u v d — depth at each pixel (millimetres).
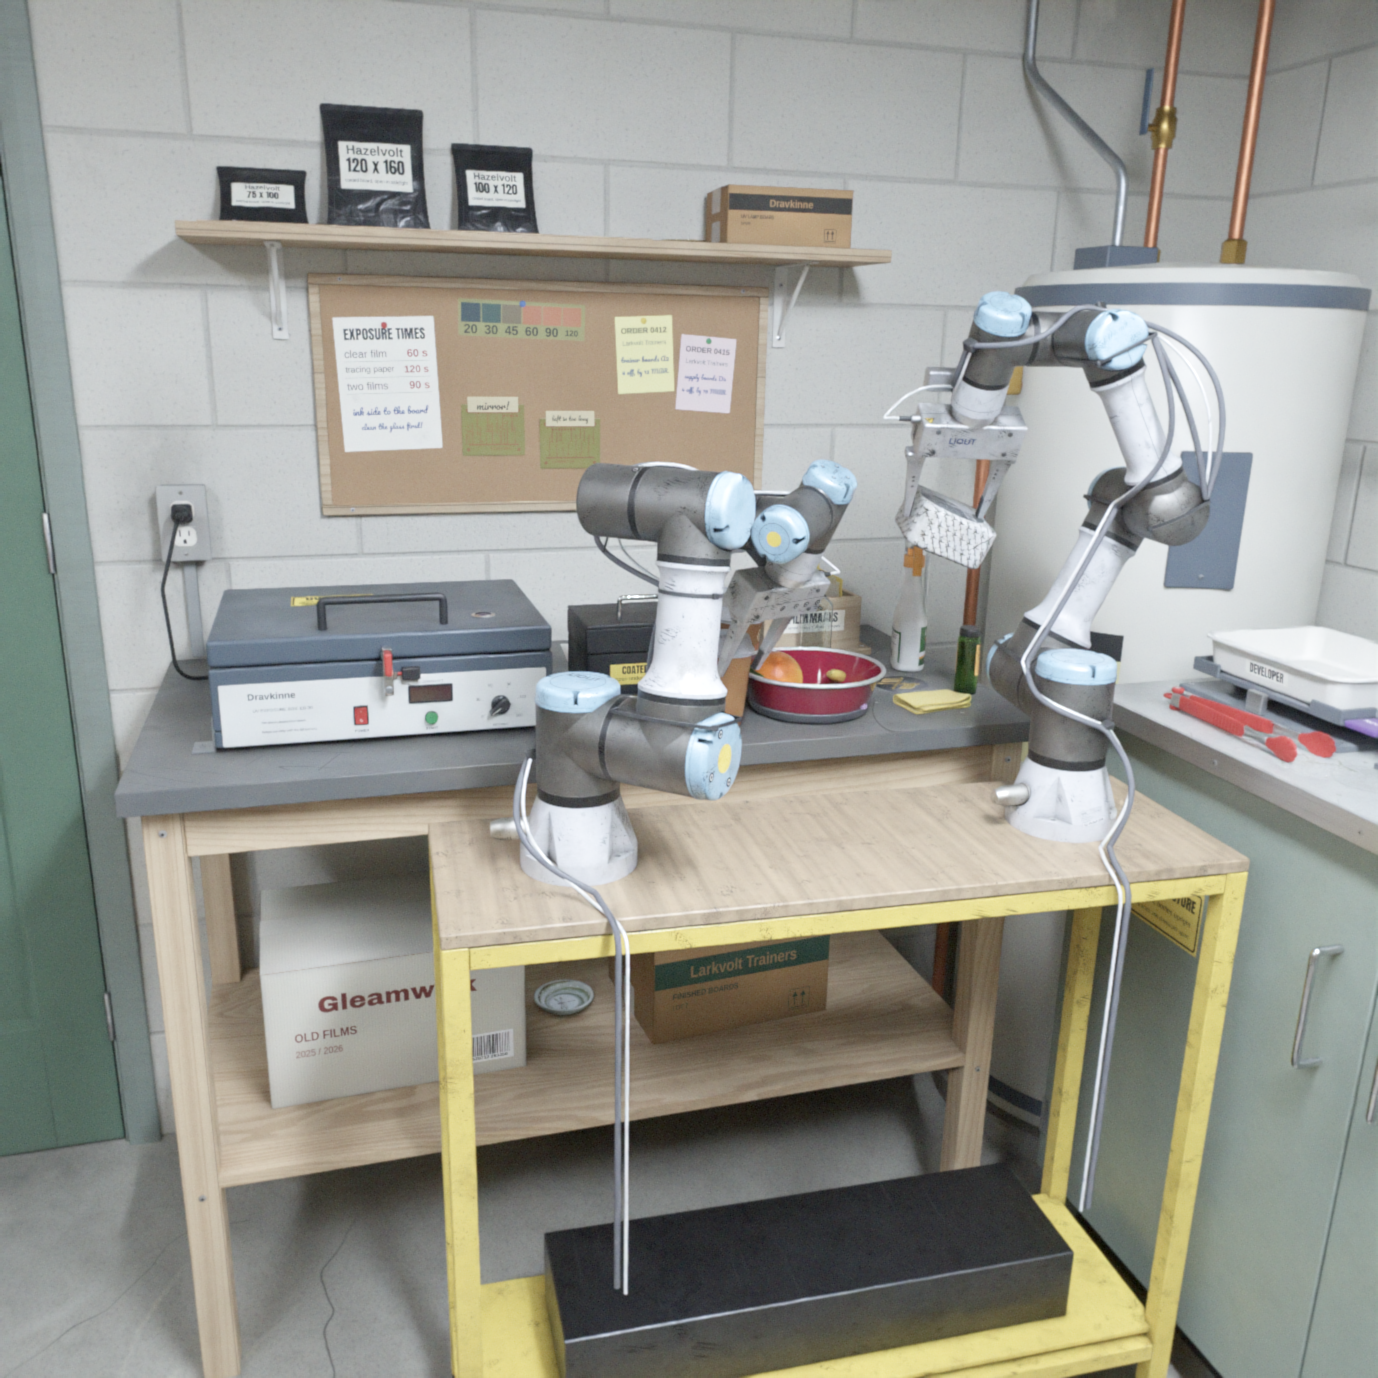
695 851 1360
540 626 1558
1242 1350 1500
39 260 1699
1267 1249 1447
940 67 1997
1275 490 1761
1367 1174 1296
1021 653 1500
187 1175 1539
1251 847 1432
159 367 1791
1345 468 2011
